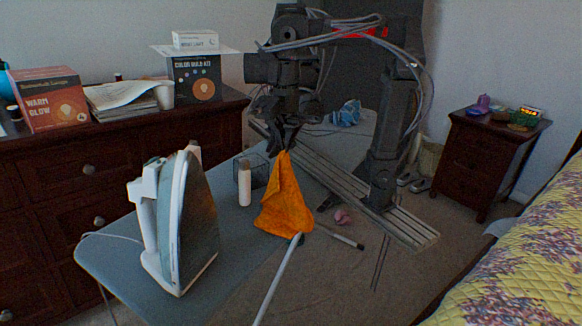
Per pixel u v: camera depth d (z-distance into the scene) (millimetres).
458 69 2401
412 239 723
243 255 681
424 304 1490
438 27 2433
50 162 960
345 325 1370
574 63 1882
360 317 1409
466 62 2344
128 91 1081
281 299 1465
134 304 564
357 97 1923
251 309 1410
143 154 1137
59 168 990
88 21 1245
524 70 2081
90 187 1072
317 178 964
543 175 2154
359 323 1383
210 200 568
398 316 1425
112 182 1107
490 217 2127
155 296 580
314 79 809
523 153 2001
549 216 855
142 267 636
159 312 552
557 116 2010
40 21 1155
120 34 1333
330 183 913
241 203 813
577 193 940
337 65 1737
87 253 659
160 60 1480
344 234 1886
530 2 1966
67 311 1203
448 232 1962
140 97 1092
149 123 1075
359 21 584
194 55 1068
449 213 2138
